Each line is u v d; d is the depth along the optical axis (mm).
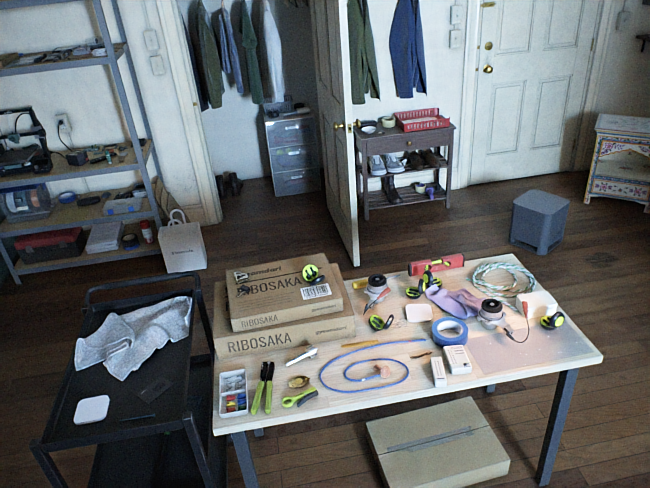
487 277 1979
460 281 1971
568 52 3818
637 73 3997
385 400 1524
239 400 1535
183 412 1433
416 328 1765
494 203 3989
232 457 2231
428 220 3844
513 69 3816
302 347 1729
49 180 3190
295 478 2123
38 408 2553
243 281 1812
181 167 3783
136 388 1559
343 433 2294
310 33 4181
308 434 2304
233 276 1848
